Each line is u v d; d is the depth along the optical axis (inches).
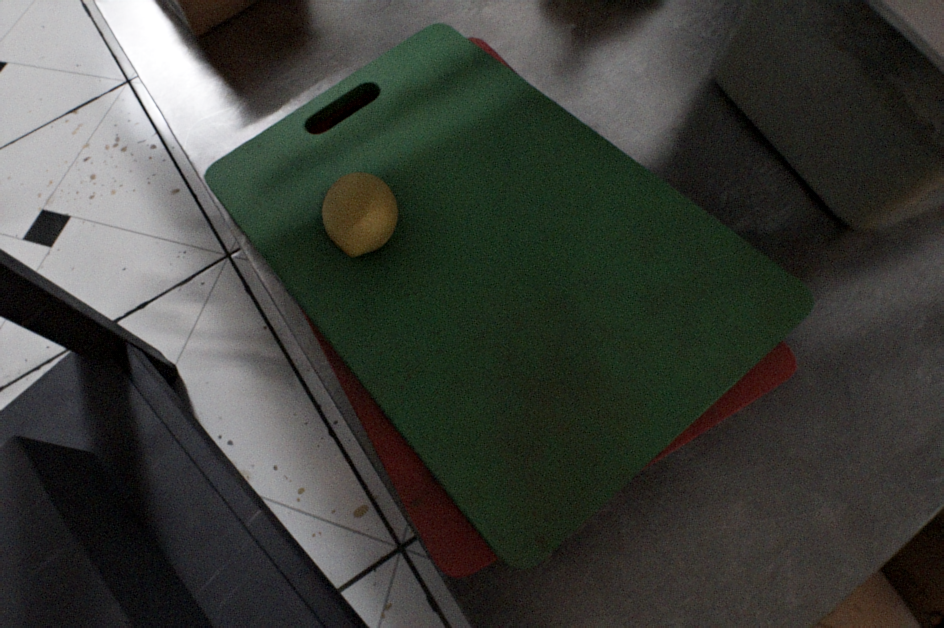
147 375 20.11
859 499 12.11
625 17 19.73
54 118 35.12
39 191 32.39
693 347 13.04
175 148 32.51
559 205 15.28
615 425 12.48
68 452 16.92
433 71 18.21
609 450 12.26
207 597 16.10
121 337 20.70
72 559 13.28
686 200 14.84
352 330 14.38
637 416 12.51
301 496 22.70
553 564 12.34
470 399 13.18
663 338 13.23
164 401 19.57
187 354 26.30
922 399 12.85
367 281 14.97
